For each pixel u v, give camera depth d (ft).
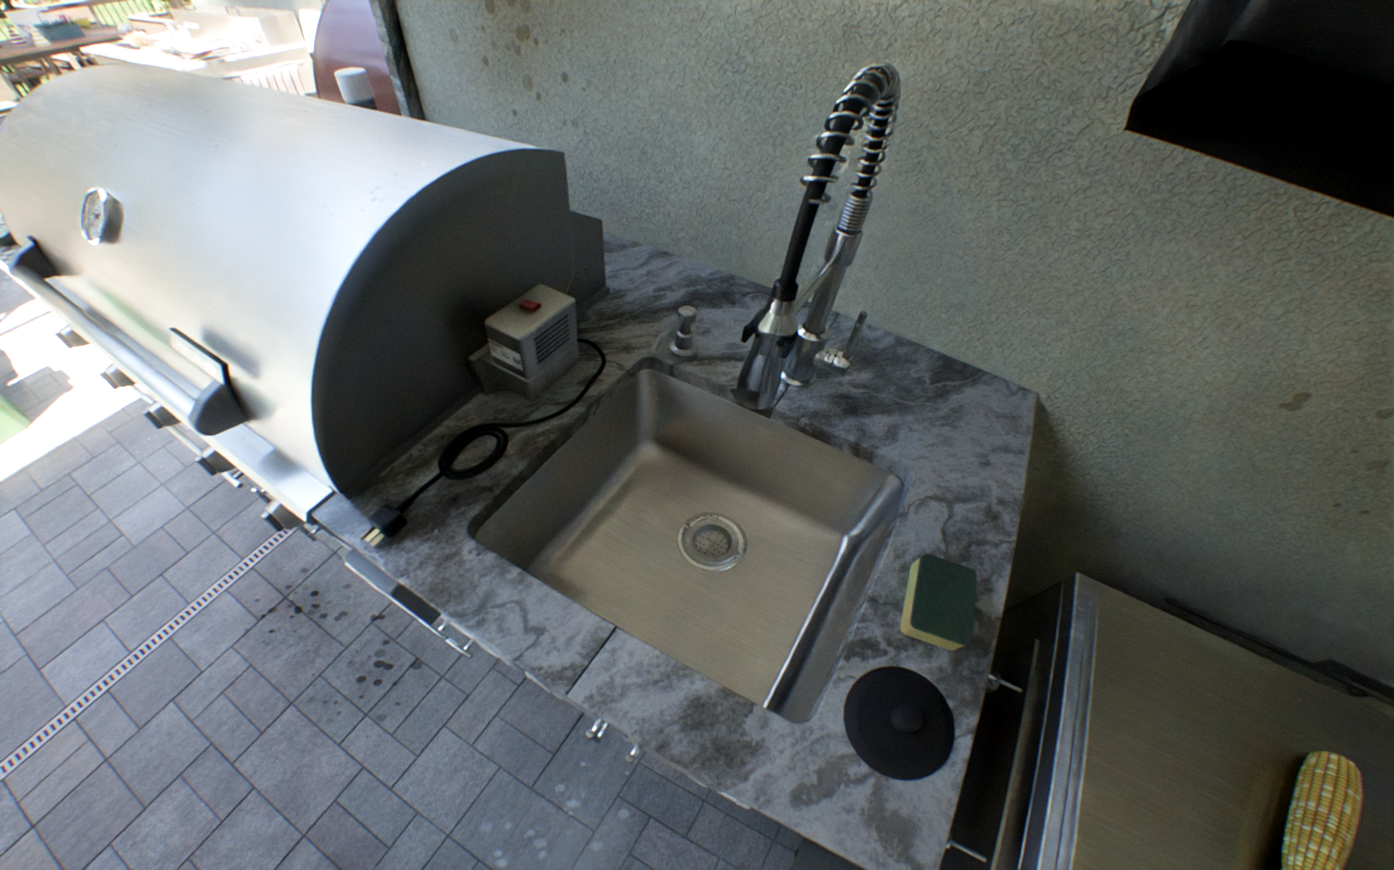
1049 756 1.606
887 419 2.317
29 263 2.302
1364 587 2.249
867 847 1.236
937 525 1.952
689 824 3.538
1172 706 1.634
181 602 4.226
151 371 1.820
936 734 1.424
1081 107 1.634
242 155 1.682
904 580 1.786
